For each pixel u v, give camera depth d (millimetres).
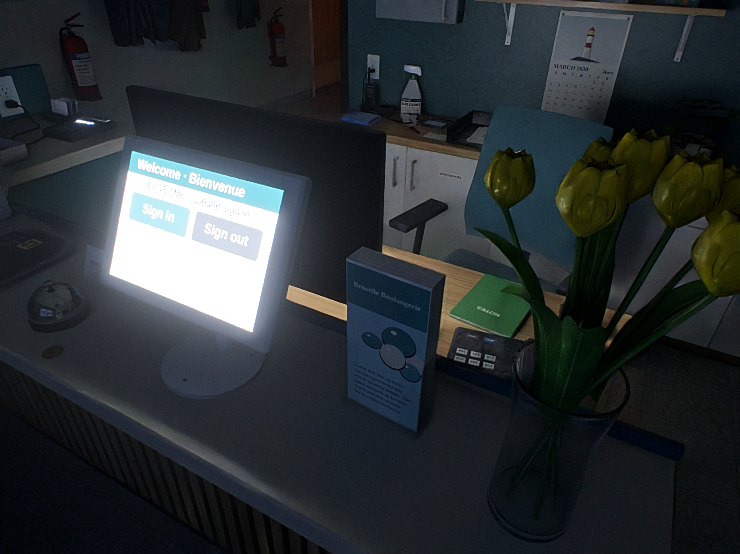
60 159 1363
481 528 509
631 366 2103
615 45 2055
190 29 3879
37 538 1443
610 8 1793
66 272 885
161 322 774
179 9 3780
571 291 339
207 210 580
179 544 1437
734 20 1844
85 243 972
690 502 1583
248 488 544
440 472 562
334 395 656
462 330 1069
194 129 901
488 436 606
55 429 1565
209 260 581
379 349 569
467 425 619
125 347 725
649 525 515
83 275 879
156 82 3932
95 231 968
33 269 867
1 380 1587
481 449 589
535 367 431
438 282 497
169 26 3824
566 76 2196
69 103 1615
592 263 430
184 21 3823
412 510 523
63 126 1500
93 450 1475
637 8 1756
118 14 3337
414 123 2286
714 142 1887
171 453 598
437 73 2463
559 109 2273
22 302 809
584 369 379
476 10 2245
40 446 1705
